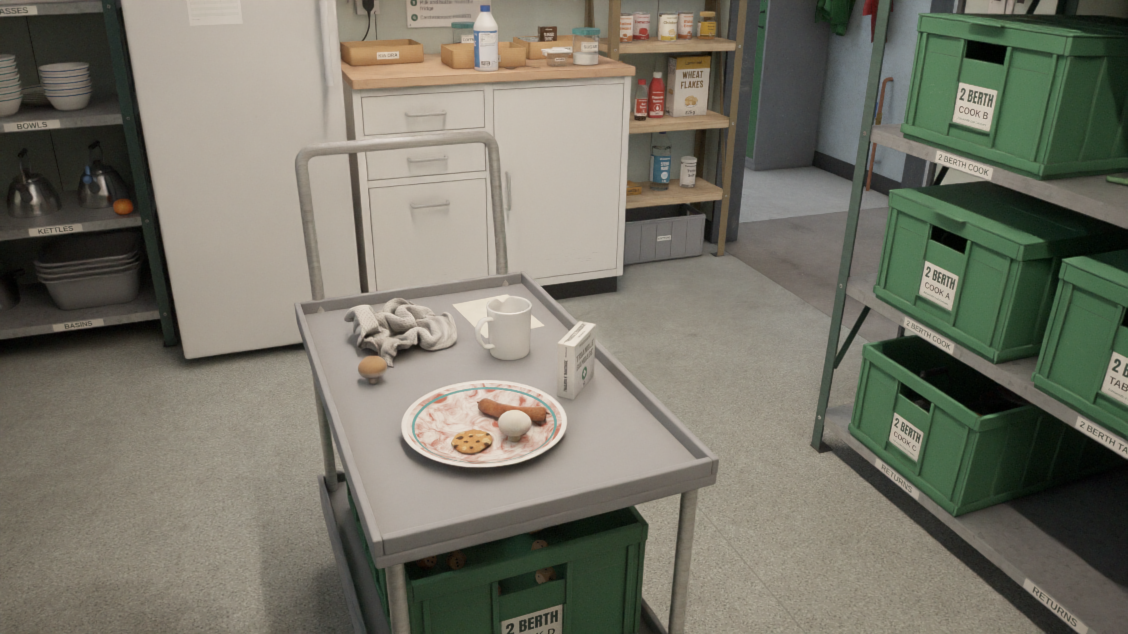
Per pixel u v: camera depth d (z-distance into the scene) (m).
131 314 2.868
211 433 2.444
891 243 1.999
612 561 1.365
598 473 1.221
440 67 2.964
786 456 2.373
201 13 2.383
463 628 1.298
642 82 3.467
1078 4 2.087
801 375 2.814
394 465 1.232
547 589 1.334
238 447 2.380
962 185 2.026
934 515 2.130
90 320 2.825
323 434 1.806
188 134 2.502
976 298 1.783
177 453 2.346
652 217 3.919
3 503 2.117
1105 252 1.750
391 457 1.251
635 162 3.825
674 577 1.320
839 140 5.147
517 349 1.532
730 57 3.649
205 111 2.493
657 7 3.566
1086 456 2.035
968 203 1.886
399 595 1.107
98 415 2.523
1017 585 1.891
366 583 1.604
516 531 1.120
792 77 5.091
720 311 3.287
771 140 5.218
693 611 1.821
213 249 2.663
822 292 3.476
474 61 2.883
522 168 3.046
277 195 2.668
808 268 3.727
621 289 3.478
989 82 1.669
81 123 2.579
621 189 3.222
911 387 2.000
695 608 1.830
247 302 2.771
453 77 2.808
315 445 2.397
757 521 2.107
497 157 1.795
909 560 1.973
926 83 1.828
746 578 1.917
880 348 2.160
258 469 2.284
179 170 2.533
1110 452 2.069
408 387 1.444
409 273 3.054
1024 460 1.942
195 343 2.763
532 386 1.453
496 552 1.674
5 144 2.906
